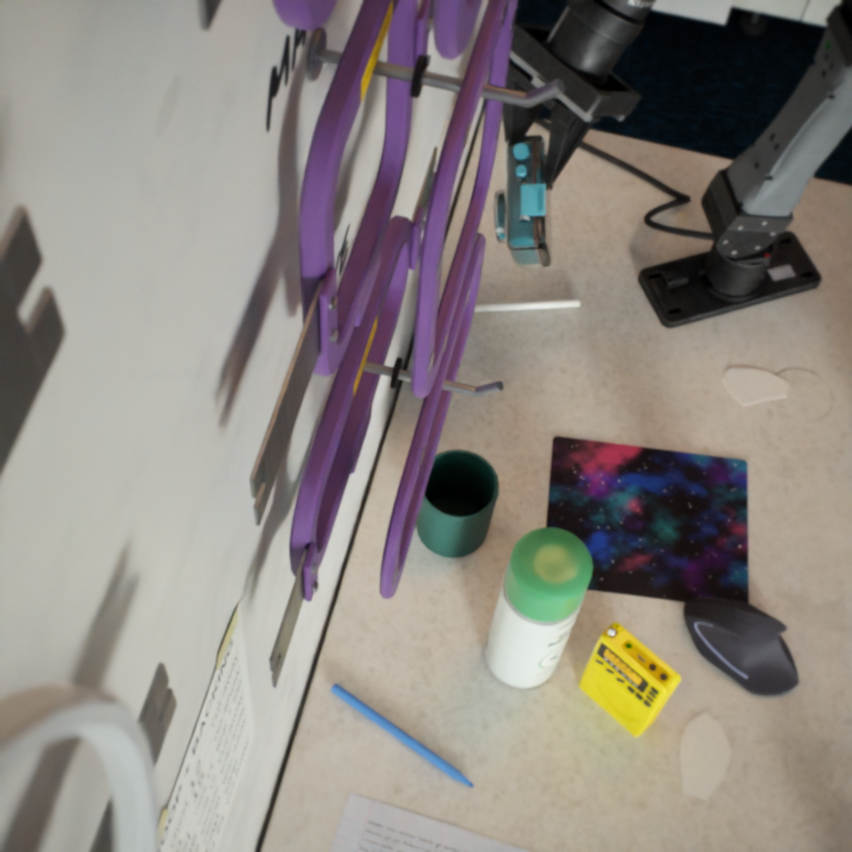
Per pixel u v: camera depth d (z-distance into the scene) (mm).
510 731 1186
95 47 328
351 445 804
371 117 750
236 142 479
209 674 671
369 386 826
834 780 1180
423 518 1231
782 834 1153
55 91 310
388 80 661
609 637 1108
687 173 1525
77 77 321
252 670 804
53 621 403
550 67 1064
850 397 1383
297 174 593
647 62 2869
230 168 479
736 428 1357
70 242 342
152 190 398
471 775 1165
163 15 371
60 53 308
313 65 559
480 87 546
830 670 1231
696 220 1491
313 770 1159
